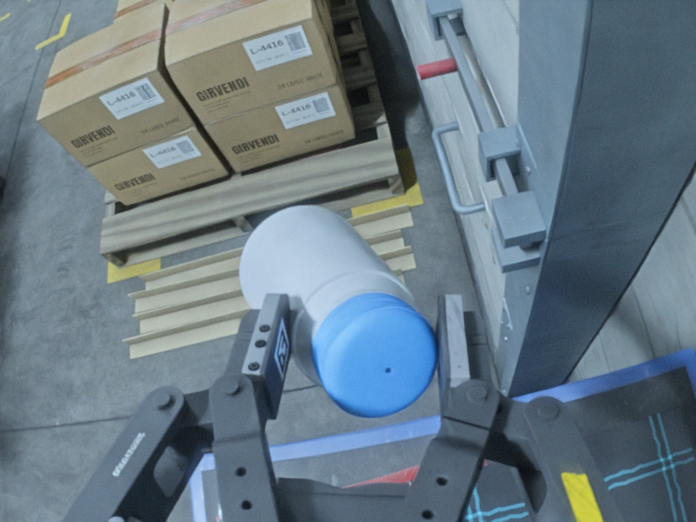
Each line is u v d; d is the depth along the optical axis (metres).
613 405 0.396
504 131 0.509
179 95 1.389
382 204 1.673
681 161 0.363
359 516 0.112
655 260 0.510
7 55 2.740
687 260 0.434
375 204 1.678
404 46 1.851
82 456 1.535
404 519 0.104
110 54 1.350
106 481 0.118
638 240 0.482
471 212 0.900
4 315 1.856
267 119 1.508
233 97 1.408
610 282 0.574
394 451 0.423
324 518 0.112
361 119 1.680
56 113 1.314
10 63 2.679
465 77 0.562
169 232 1.665
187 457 0.146
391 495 0.117
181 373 1.583
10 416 1.658
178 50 1.279
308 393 1.473
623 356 0.675
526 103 0.440
